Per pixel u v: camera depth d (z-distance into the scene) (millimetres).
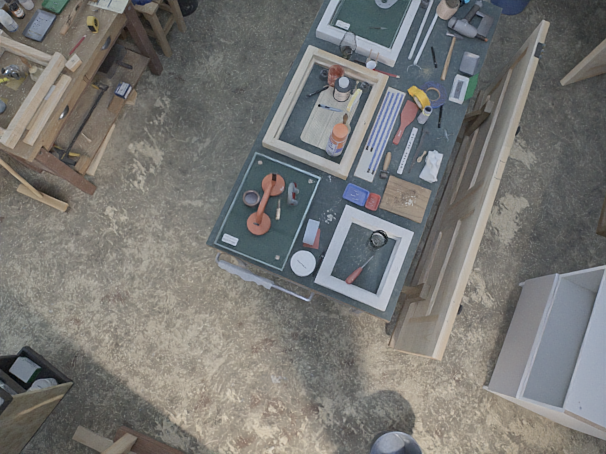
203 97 3150
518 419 2766
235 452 2644
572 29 3441
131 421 2654
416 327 2417
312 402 2731
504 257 2998
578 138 3228
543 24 2390
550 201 3106
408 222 2122
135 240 2899
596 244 3052
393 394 2765
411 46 2340
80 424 2635
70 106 2412
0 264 2820
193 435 2655
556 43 3403
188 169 3025
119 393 2686
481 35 2334
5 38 2248
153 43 3228
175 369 2733
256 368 2760
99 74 2903
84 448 2606
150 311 2804
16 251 2844
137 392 2693
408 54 2328
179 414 2666
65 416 2640
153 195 2973
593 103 3301
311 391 2743
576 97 3305
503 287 2951
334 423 2710
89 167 2948
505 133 2248
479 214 2135
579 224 3078
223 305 2835
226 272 2883
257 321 2824
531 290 2709
